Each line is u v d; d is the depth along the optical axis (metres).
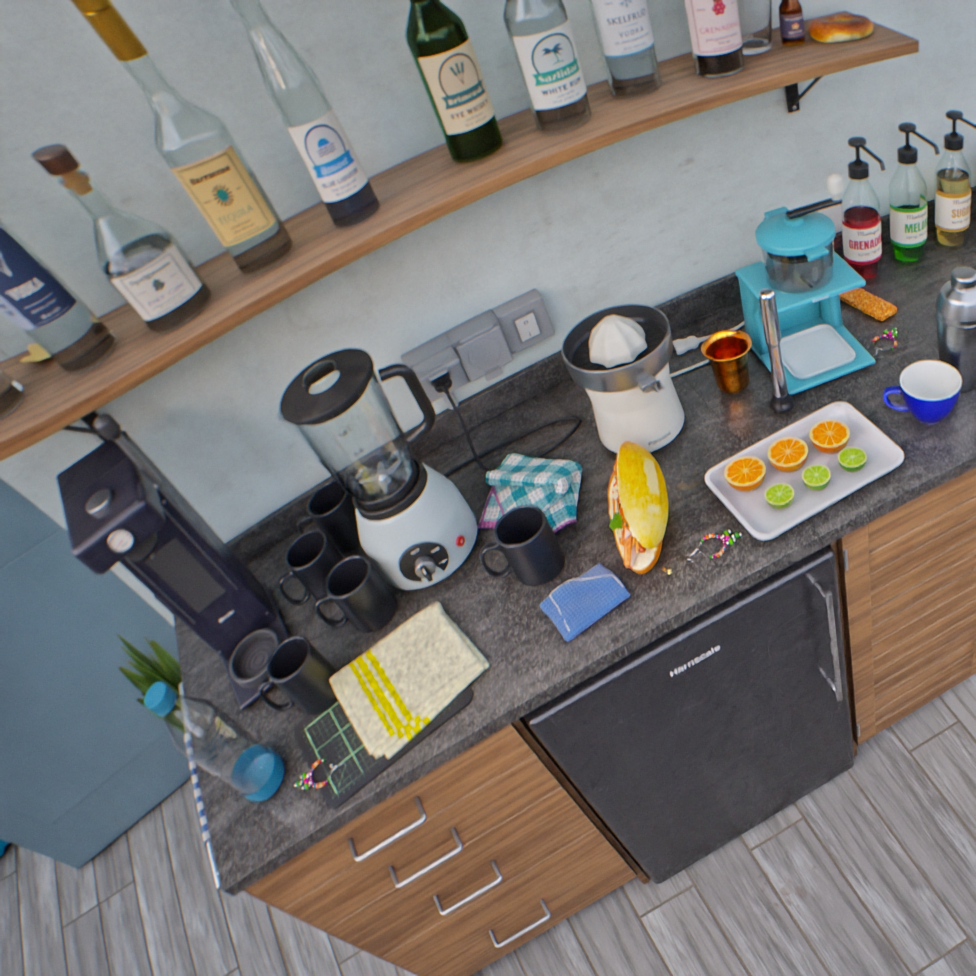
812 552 1.305
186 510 1.064
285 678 1.107
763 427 1.400
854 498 1.314
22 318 0.779
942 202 1.530
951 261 1.605
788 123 1.325
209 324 0.867
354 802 1.124
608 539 1.308
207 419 1.132
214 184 0.797
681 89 1.038
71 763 1.839
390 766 1.147
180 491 1.186
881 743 2.119
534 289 1.326
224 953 1.939
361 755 1.155
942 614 1.759
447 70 0.861
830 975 1.869
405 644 1.223
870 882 1.960
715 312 1.562
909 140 1.379
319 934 1.958
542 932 1.830
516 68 1.008
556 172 1.181
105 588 1.634
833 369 1.436
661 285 1.472
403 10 0.871
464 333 1.284
